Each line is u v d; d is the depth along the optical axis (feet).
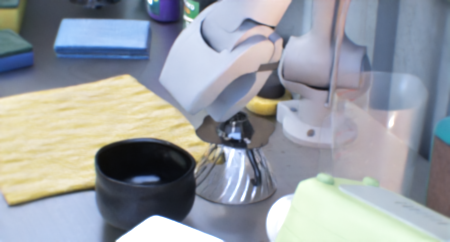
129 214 4.225
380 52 5.383
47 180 4.687
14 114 5.259
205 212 4.527
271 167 4.898
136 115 5.297
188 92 4.092
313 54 4.983
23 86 5.582
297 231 3.667
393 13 5.286
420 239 3.390
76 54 5.944
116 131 5.135
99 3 6.512
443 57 4.858
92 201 4.574
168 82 4.163
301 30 6.210
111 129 5.152
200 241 4.059
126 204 4.214
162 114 5.308
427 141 5.217
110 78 5.710
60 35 6.040
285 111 5.257
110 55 5.948
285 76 5.058
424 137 5.235
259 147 4.514
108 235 4.341
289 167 4.904
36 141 5.015
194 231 4.078
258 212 4.542
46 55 5.955
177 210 4.258
